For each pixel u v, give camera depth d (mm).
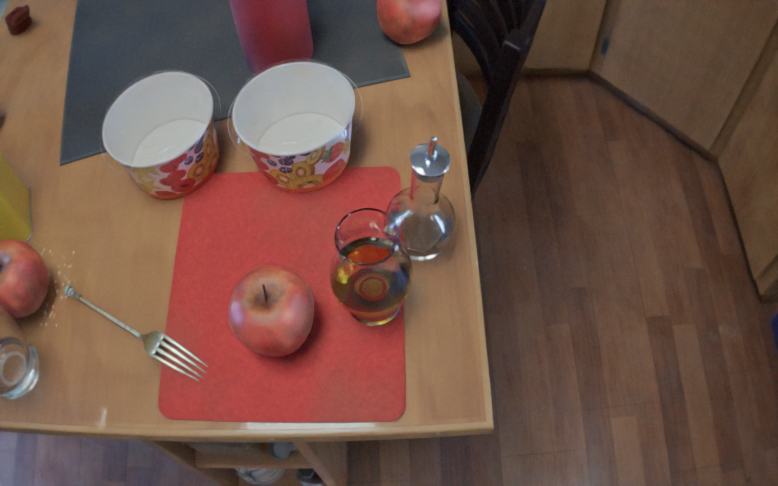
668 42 1492
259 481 1235
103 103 692
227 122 674
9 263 523
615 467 1374
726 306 1544
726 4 1283
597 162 1749
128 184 641
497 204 1691
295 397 536
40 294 552
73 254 605
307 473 1169
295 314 503
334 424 528
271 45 652
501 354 1506
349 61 705
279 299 502
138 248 606
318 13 744
